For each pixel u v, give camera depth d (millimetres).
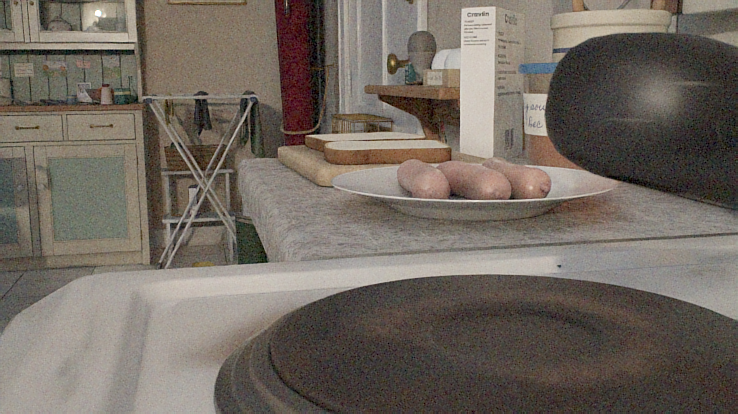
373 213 519
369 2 2508
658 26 808
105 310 293
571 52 106
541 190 502
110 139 4270
